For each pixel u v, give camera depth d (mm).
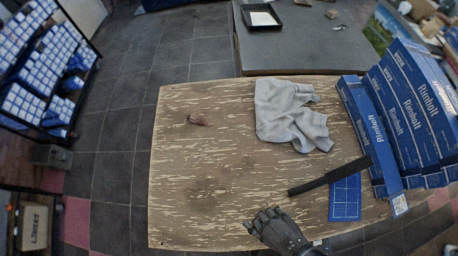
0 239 531
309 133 535
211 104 637
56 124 1347
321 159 527
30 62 869
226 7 2294
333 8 918
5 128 866
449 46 735
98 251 1026
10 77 792
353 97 538
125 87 1729
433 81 294
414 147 362
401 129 417
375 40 1448
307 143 547
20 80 832
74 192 1249
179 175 534
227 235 450
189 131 597
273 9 832
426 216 929
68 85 1470
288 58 707
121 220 1153
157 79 1734
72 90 1566
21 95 817
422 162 328
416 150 354
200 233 455
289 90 608
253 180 516
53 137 1150
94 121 1571
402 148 413
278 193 494
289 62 696
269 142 564
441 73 307
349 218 433
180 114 627
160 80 1724
